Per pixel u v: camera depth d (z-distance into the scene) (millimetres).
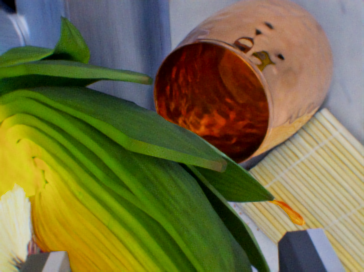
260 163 497
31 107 129
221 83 465
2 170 143
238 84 472
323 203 485
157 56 525
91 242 127
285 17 389
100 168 119
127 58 489
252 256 143
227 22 376
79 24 435
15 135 135
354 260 492
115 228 120
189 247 108
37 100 128
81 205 126
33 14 434
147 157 120
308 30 394
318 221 494
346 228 484
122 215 118
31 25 438
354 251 488
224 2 473
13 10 464
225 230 117
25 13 437
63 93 127
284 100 364
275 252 535
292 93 369
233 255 113
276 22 382
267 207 509
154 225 116
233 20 376
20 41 439
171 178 119
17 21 439
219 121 445
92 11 445
